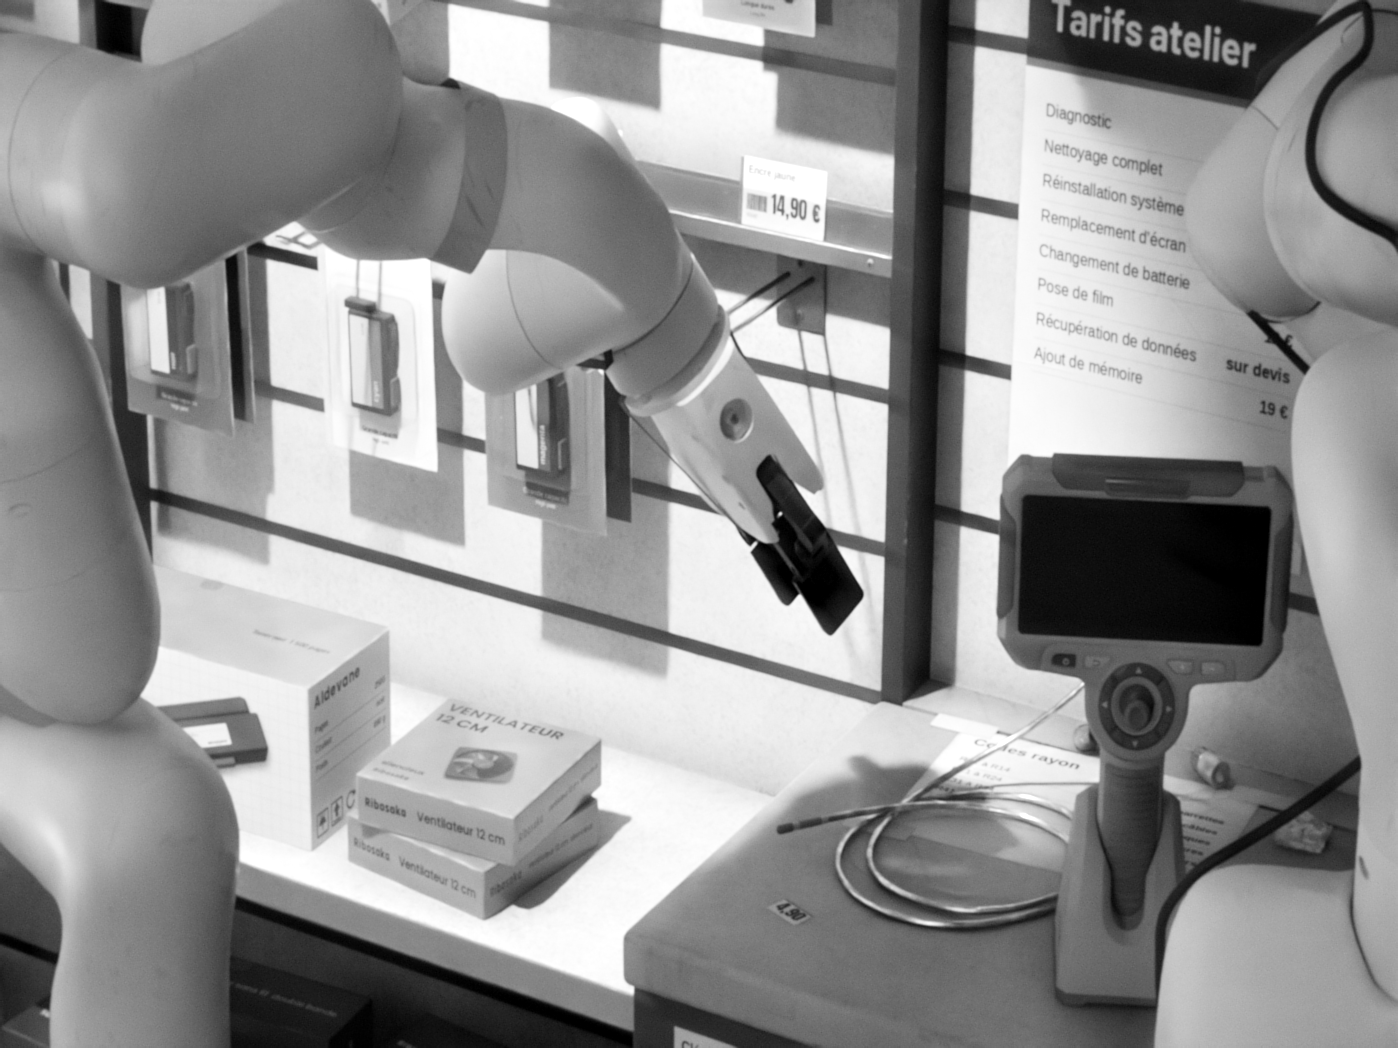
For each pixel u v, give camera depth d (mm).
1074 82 2199
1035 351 2261
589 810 2373
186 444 2664
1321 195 1386
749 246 2319
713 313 2009
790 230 2303
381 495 2577
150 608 1718
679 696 2480
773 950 2040
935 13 2217
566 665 2526
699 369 2008
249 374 2560
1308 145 1411
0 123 1627
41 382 1644
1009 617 1950
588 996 2236
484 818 2291
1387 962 1338
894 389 2276
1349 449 1291
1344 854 2152
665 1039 2076
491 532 2532
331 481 2598
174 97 1594
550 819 2329
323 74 1652
